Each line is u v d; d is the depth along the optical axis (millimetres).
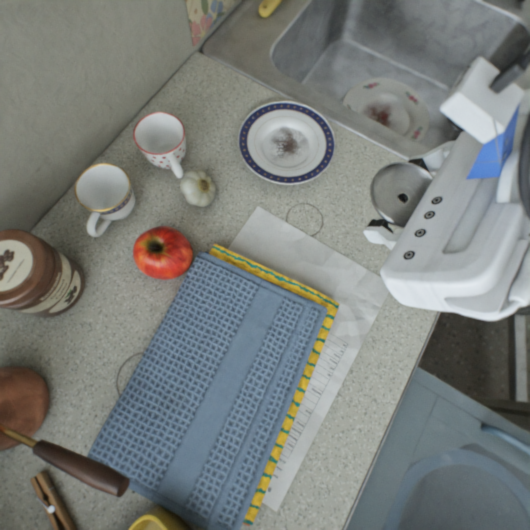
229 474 351
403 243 257
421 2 682
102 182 450
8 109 348
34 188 426
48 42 349
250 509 354
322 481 380
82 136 450
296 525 366
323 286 447
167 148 491
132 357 409
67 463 280
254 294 410
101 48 406
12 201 408
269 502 370
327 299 425
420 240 249
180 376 378
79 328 417
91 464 277
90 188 440
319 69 787
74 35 369
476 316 208
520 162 166
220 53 562
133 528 309
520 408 614
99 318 421
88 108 435
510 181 223
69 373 401
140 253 389
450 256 225
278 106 511
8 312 418
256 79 549
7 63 325
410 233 260
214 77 545
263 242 461
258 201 481
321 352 421
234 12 591
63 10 345
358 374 417
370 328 435
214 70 549
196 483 348
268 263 453
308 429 394
